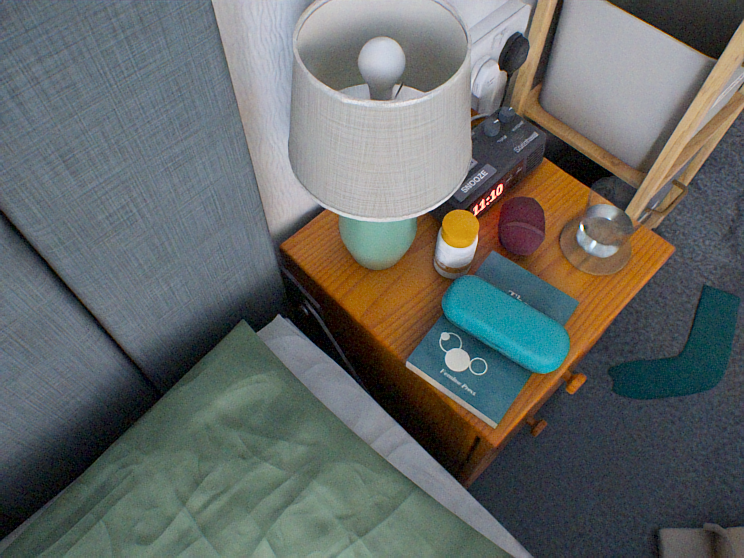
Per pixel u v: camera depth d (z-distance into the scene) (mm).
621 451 1256
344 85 704
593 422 1285
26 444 634
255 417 605
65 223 485
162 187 537
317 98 529
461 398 719
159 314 657
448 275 812
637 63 925
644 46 899
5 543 631
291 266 874
